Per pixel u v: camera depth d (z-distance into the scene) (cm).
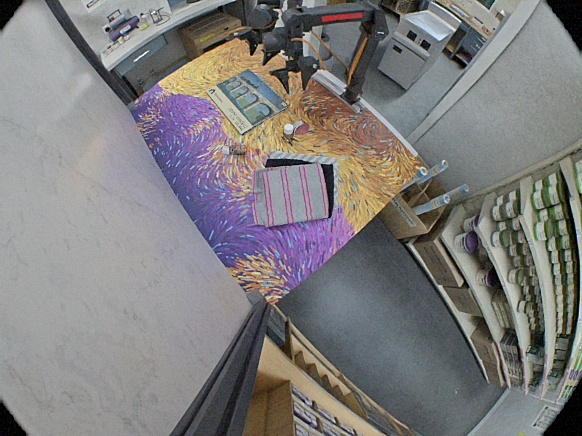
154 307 21.0
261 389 59.0
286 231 69.1
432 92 186.3
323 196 67.0
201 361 20.7
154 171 63.1
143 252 27.4
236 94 78.5
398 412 117.1
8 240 5.4
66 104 21.2
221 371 18.6
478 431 78.3
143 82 160.0
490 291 93.3
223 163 73.7
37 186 10.8
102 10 61.2
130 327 15.0
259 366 61.2
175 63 169.7
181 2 103.2
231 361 20.3
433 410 113.5
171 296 26.5
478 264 97.4
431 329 135.0
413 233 124.3
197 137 76.0
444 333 133.6
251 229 69.1
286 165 72.4
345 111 79.2
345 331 136.8
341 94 78.1
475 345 113.2
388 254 148.4
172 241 41.3
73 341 7.8
